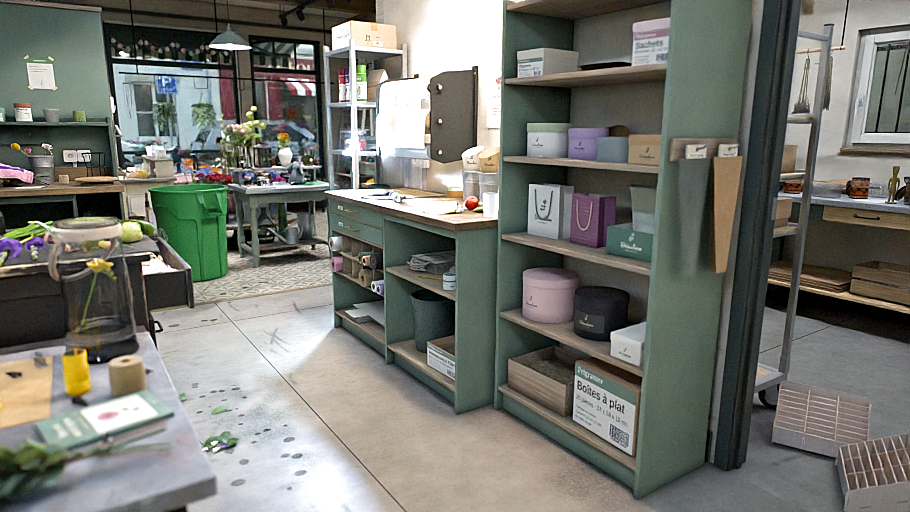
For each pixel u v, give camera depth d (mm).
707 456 2326
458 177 3581
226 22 8341
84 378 1457
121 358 1473
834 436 2369
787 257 4748
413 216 2783
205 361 3301
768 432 2566
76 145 4282
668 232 1920
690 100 1862
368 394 2906
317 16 9065
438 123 3215
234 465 2290
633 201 2235
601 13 2443
